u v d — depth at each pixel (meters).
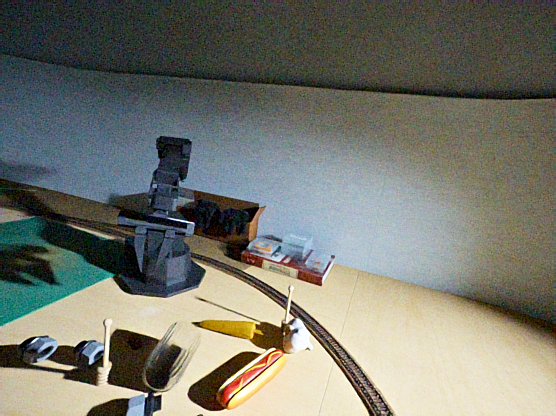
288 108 1.028
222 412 0.467
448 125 0.875
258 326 0.678
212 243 1.102
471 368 0.639
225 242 1.118
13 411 0.472
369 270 1.028
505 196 0.858
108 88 1.281
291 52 1.015
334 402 0.509
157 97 1.203
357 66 0.952
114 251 0.943
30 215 1.151
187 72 1.163
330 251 1.064
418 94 0.907
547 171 0.821
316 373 0.565
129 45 1.233
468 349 0.695
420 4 0.869
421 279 0.975
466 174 0.881
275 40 1.026
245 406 0.481
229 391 0.468
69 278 0.769
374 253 1.012
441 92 0.886
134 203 1.342
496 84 0.841
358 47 0.942
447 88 0.880
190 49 1.142
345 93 0.957
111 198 1.385
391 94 0.911
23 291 0.708
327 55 0.977
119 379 0.505
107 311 0.665
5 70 1.446
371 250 1.014
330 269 1.004
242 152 1.116
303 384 0.537
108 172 1.363
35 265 0.816
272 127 1.059
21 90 1.446
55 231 1.037
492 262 0.897
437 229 0.933
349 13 0.934
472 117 0.852
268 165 1.089
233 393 0.468
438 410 0.529
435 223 0.932
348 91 0.952
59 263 0.835
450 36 0.857
